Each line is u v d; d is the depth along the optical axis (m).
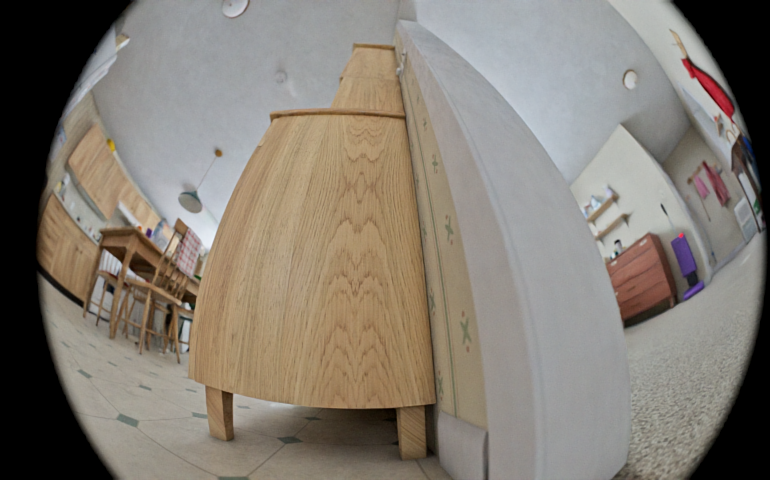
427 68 0.359
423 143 0.428
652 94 1.122
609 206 2.226
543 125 2.093
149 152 1.590
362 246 0.404
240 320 0.300
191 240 1.131
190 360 0.242
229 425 0.232
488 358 0.162
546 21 1.002
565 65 1.362
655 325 0.776
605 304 0.147
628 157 1.766
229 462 0.145
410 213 0.458
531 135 0.266
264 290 0.333
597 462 0.074
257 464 0.171
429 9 1.110
